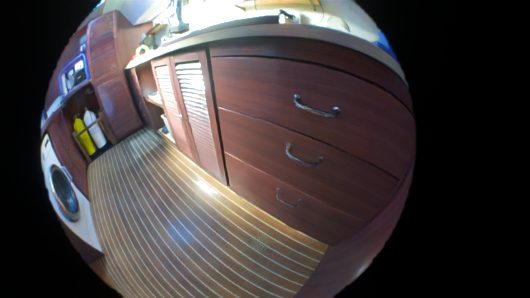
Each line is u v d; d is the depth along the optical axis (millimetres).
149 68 1163
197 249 629
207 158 839
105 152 1441
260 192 628
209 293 405
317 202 410
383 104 152
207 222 767
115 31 926
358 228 297
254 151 514
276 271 481
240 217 778
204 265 550
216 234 702
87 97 1206
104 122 1329
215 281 470
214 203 872
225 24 291
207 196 919
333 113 234
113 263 431
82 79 915
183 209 845
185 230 726
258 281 451
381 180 202
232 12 769
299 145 368
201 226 747
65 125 822
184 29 641
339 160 294
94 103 1331
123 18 1056
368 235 205
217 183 1000
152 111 1374
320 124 295
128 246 586
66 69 680
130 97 1489
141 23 1331
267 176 535
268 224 718
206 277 490
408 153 103
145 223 748
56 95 667
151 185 1014
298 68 266
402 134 121
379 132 182
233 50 351
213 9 834
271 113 383
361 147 233
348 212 321
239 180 703
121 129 1531
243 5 644
